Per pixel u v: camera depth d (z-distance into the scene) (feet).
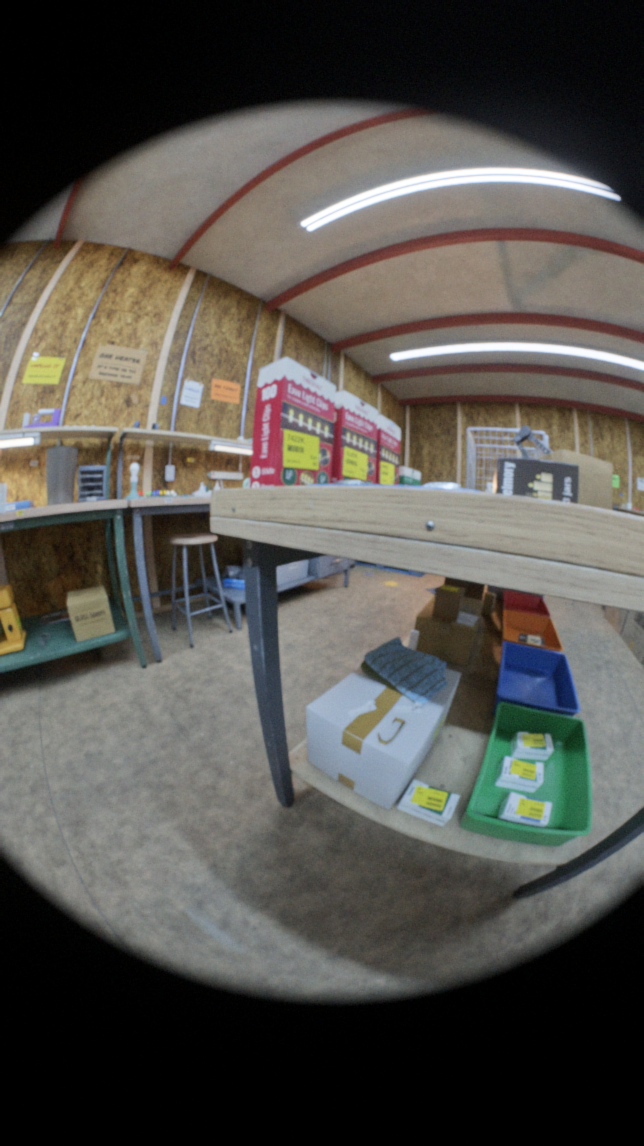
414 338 8.471
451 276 4.371
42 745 1.155
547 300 3.706
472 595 4.361
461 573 0.567
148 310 3.567
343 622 6.258
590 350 4.671
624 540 0.323
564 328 4.554
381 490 0.660
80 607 2.771
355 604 7.432
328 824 1.583
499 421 13.130
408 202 1.903
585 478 2.120
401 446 17.127
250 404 7.175
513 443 12.904
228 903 0.544
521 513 0.468
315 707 1.622
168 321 4.166
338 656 4.777
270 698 1.397
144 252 2.360
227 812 1.554
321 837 1.427
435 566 0.603
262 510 0.945
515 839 0.714
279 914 0.539
